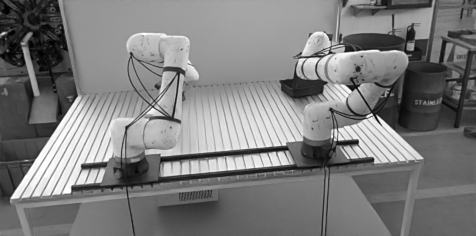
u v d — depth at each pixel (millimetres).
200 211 2647
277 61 3040
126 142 1793
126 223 2558
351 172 1973
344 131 2279
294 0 2878
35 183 1884
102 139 2286
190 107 2662
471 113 4464
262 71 3055
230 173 1889
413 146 3827
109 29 2791
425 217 2884
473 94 4238
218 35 2905
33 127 3580
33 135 3610
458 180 3293
